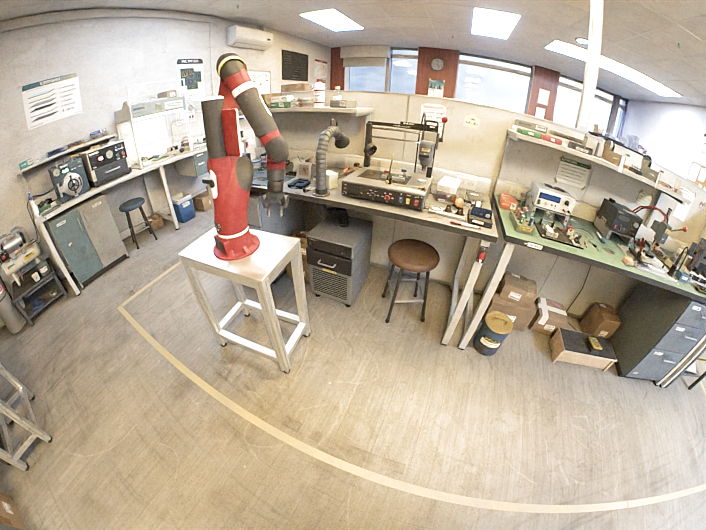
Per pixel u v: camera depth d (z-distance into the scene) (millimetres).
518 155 1228
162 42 1847
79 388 819
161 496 553
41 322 1071
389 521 620
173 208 2312
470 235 990
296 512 638
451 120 1293
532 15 1675
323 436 940
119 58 1493
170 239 2260
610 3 802
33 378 702
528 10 1599
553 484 622
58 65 939
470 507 633
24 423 370
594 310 1302
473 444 881
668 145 2020
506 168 1263
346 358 1315
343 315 1587
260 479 738
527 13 1675
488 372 1215
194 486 642
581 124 969
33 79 770
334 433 956
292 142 1766
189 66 2328
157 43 1799
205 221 2610
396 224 1783
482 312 1173
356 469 816
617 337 1153
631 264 742
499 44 3073
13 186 912
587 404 923
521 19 1878
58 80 1008
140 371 1050
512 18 1925
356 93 1417
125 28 1371
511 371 1203
